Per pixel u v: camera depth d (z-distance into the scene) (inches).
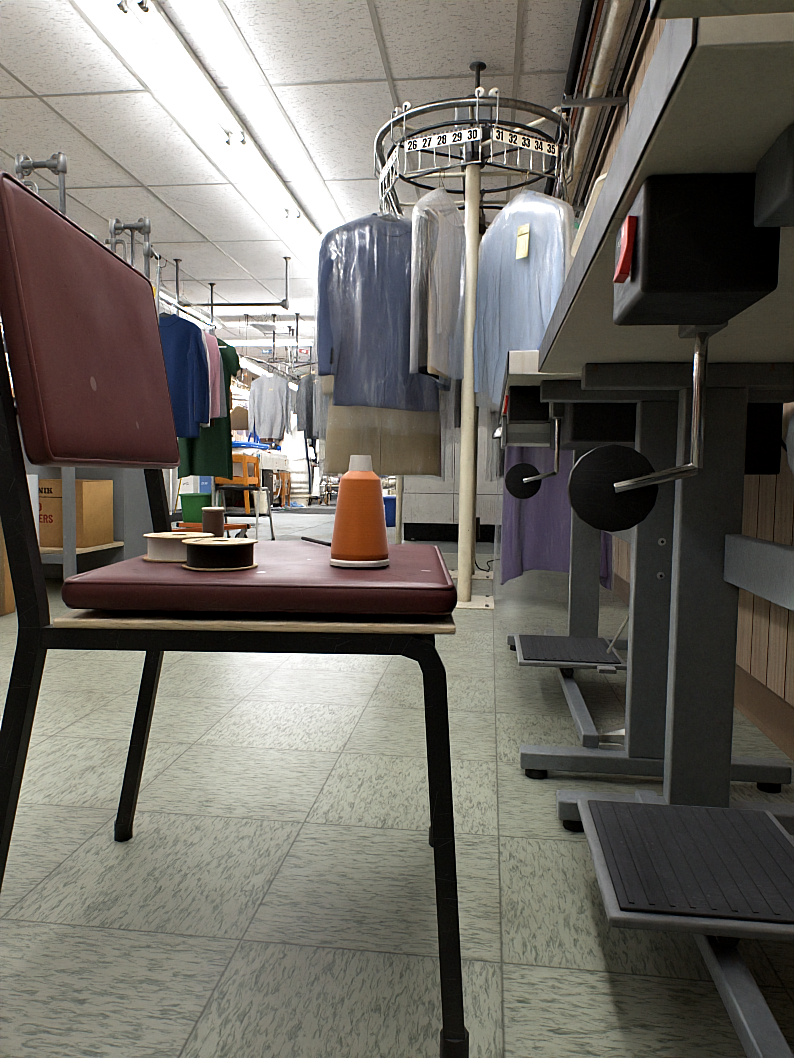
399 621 27.67
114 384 34.19
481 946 34.89
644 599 52.53
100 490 139.61
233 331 406.40
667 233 16.70
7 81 147.89
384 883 40.15
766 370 43.02
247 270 283.51
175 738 61.52
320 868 41.58
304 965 33.36
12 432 27.19
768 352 39.72
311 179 195.13
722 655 44.52
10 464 26.94
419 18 125.54
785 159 14.28
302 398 339.78
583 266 25.38
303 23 127.49
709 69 12.39
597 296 28.00
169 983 32.06
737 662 72.80
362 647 27.23
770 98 13.30
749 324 32.64
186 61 133.13
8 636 98.16
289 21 126.96
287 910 37.54
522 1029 29.69
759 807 45.58
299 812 48.41
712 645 44.54
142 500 155.54
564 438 65.70
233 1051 28.34
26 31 130.93
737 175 16.47
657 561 52.25
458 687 77.54
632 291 17.83
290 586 27.16
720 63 12.21
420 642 27.20
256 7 123.25
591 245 23.40
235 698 72.65
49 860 42.01
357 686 77.37
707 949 30.48
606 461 28.36
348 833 45.68
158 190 204.09
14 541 27.13
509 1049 28.64
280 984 32.10
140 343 38.47
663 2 10.70
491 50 134.77
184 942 34.87
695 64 12.25
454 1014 27.70
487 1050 28.58
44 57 139.14
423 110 110.80
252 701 71.77
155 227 235.13
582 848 44.25
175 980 32.25
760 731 65.31
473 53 135.78
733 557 42.38
